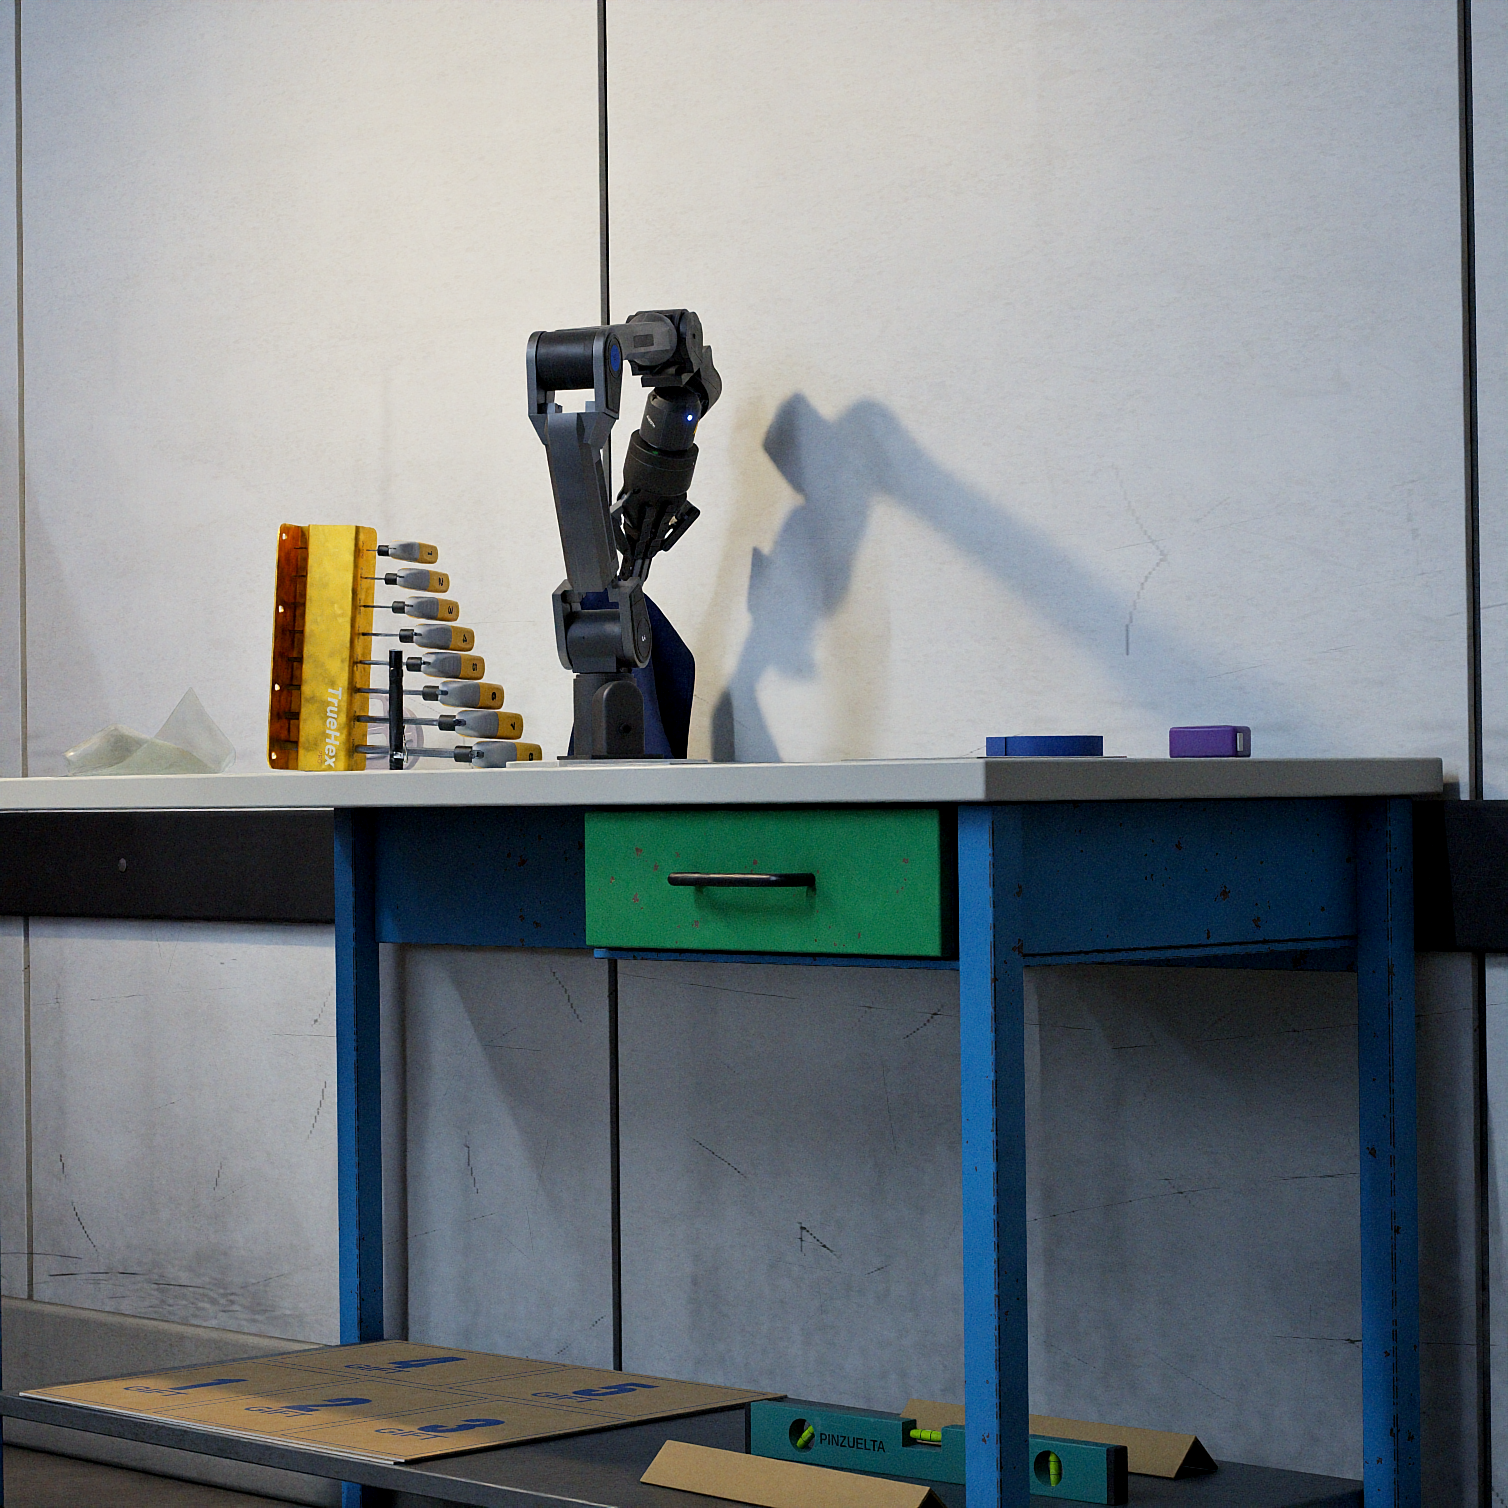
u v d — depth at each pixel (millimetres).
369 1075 4660
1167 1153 3851
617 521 4174
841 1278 4175
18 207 5309
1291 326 3738
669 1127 4369
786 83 4233
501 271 4575
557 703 4505
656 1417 4015
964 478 4045
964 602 4045
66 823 5171
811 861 3318
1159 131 3856
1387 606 3658
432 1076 4668
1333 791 3470
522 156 4548
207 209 4991
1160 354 3855
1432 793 3575
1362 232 3677
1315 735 3719
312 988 4836
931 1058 4080
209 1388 4243
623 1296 4425
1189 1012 3830
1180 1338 3839
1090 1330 3923
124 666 5124
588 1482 3669
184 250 5027
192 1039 5017
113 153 5141
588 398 4465
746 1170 4280
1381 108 3661
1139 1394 3877
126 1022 5122
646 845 3466
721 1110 4309
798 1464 3540
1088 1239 3925
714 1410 4078
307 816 4797
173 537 5045
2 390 5330
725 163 4302
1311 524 3722
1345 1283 3694
